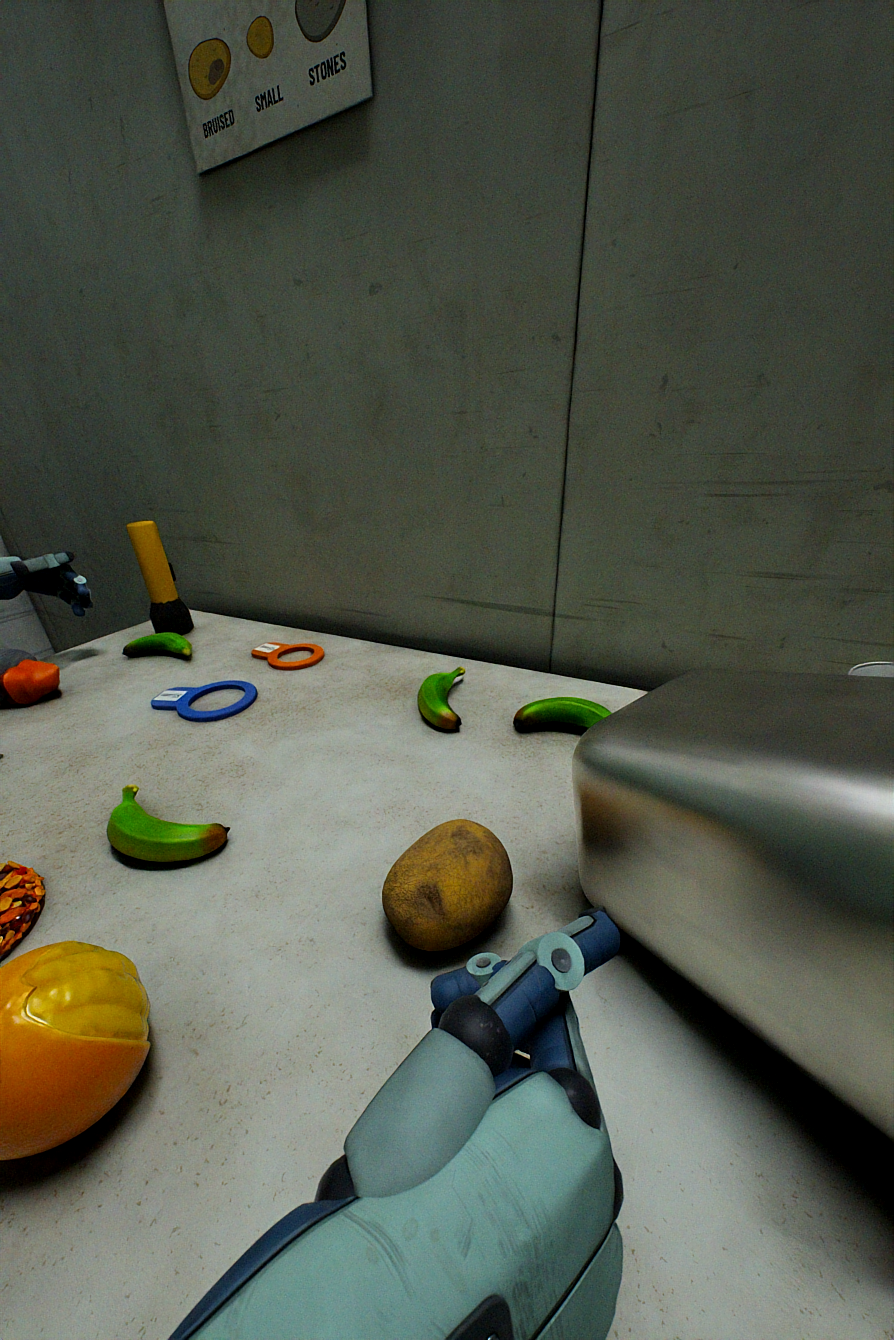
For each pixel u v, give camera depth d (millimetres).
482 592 522
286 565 648
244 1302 77
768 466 360
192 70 429
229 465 619
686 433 375
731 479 374
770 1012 165
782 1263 145
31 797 362
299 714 452
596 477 419
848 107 274
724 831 161
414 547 539
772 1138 170
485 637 546
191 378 587
